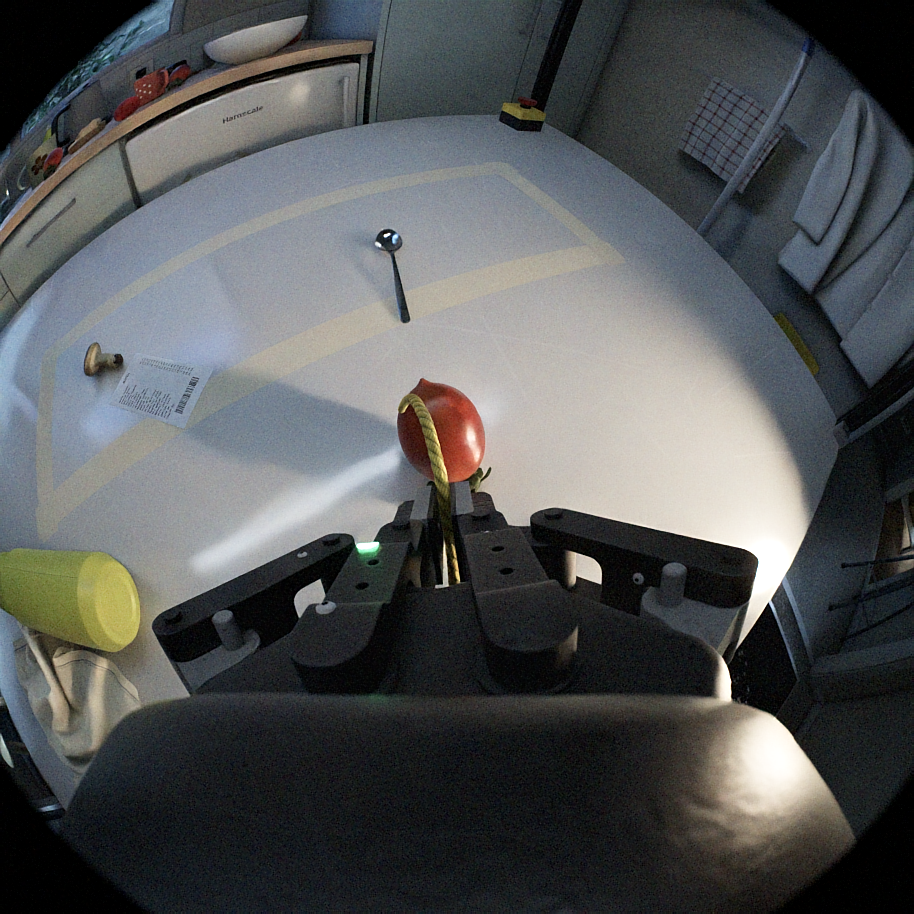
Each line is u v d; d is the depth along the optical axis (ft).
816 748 2.087
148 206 1.237
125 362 0.909
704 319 1.393
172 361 0.938
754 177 1.738
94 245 1.099
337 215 1.268
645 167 2.764
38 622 0.403
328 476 0.901
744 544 1.018
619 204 1.666
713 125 1.649
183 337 0.975
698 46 1.094
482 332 1.130
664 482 1.045
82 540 0.690
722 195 1.851
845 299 1.584
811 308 2.093
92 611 0.472
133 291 1.014
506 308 1.184
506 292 1.213
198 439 0.874
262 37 0.883
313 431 0.936
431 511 0.380
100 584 0.521
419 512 0.381
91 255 1.070
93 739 0.399
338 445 0.933
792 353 1.521
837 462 4.722
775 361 1.432
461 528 0.321
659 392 1.168
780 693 2.998
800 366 1.498
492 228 1.350
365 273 1.158
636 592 0.243
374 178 1.410
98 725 0.447
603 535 0.271
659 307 1.346
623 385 1.148
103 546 0.707
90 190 1.006
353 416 0.967
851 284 1.457
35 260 0.957
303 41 1.618
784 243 2.006
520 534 0.256
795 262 1.785
